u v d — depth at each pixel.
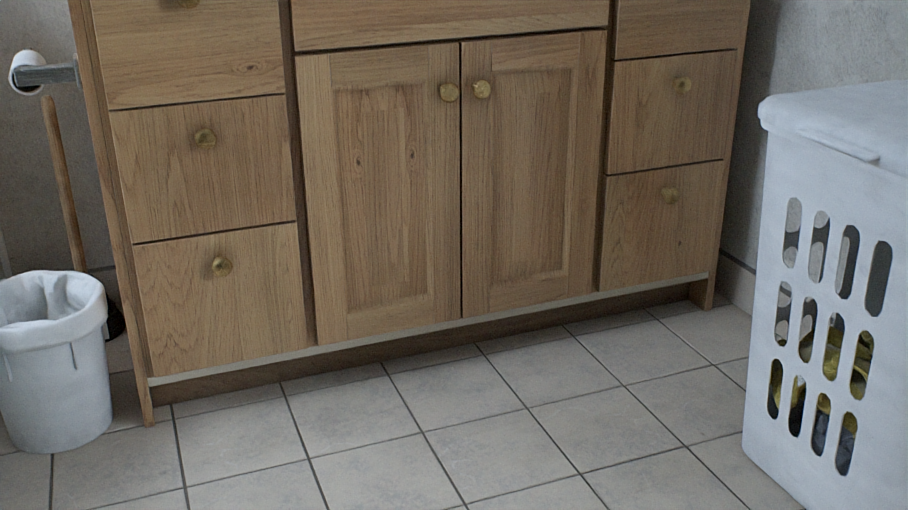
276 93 1.437
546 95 1.598
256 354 1.592
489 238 1.672
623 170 1.720
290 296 1.571
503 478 1.458
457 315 1.713
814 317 1.508
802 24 1.679
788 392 1.363
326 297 1.597
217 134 1.415
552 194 1.687
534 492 1.425
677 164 1.760
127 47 1.318
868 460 1.228
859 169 1.140
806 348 1.405
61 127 1.826
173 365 1.543
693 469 1.474
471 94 1.544
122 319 1.911
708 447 1.527
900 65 1.485
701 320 1.932
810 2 1.651
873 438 1.211
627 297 1.951
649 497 1.412
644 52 1.635
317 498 1.417
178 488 1.446
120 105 1.347
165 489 1.441
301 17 1.391
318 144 1.481
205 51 1.360
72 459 1.515
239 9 1.354
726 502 1.399
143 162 1.391
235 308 1.543
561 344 1.845
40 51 1.757
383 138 1.519
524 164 1.638
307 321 1.625
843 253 1.672
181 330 1.523
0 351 1.417
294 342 1.610
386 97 1.497
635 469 1.475
